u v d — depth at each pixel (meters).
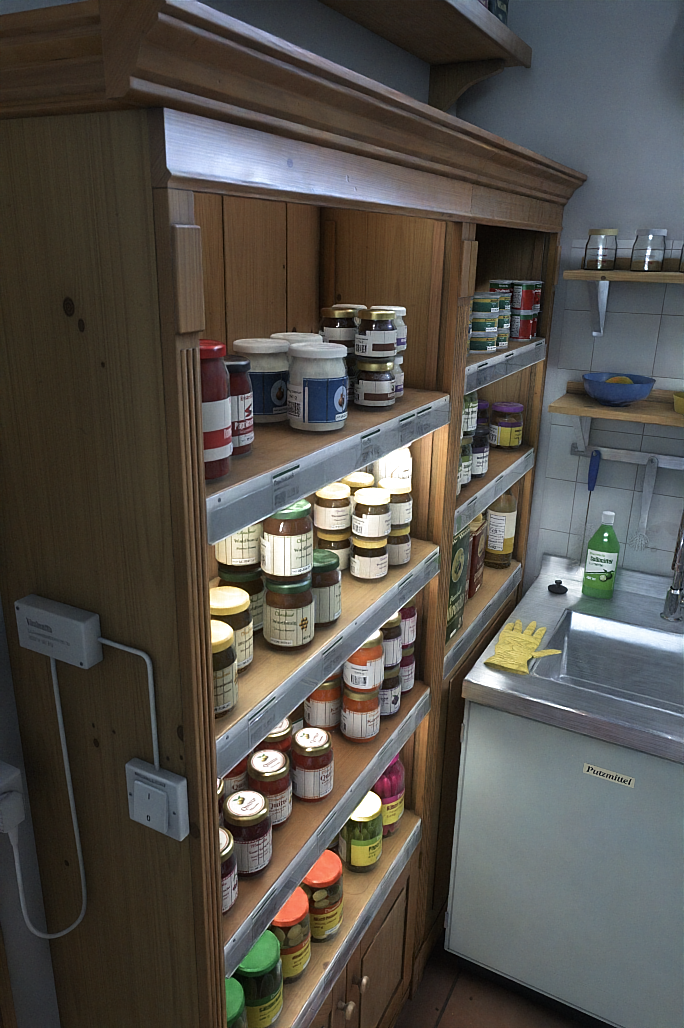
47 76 0.666
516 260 1.960
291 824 1.212
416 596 1.566
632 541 1.992
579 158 1.847
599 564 1.993
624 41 1.736
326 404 1.051
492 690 1.599
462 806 1.749
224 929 1.024
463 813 1.753
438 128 1.047
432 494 1.489
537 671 1.706
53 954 1.139
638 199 1.812
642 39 1.719
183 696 0.840
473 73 1.726
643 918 1.608
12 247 0.769
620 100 1.772
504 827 1.710
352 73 0.807
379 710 1.410
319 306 1.489
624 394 1.780
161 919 0.981
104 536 0.826
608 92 1.779
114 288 0.722
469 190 1.301
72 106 0.677
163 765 0.890
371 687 1.364
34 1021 1.139
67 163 0.706
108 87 0.605
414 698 1.559
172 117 0.652
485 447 1.725
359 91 0.841
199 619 0.815
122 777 0.934
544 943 1.749
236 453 0.931
